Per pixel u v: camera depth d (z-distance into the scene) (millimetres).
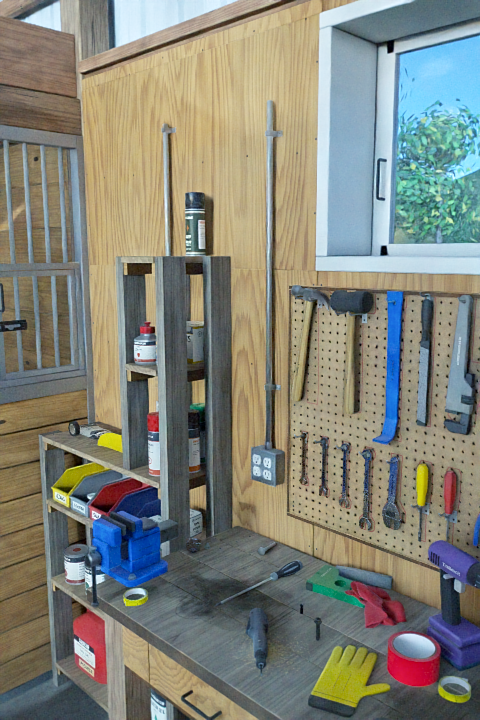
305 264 1863
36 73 2444
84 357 2724
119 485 2462
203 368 2097
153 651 1637
